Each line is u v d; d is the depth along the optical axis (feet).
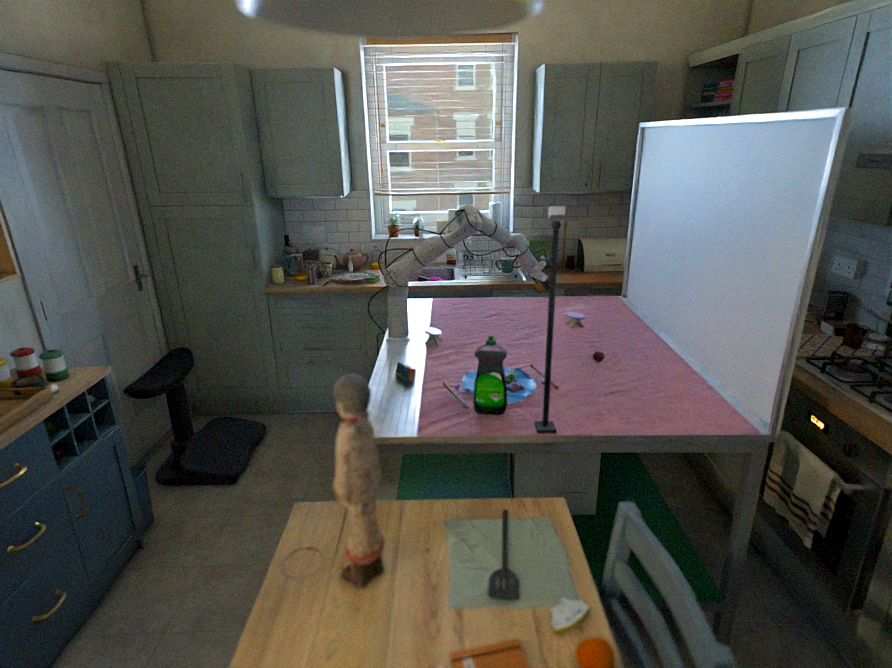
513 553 4.583
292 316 11.159
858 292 8.232
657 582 3.733
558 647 3.758
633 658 3.987
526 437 5.496
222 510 9.018
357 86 11.424
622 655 6.430
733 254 6.230
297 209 12.259
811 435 6.289
